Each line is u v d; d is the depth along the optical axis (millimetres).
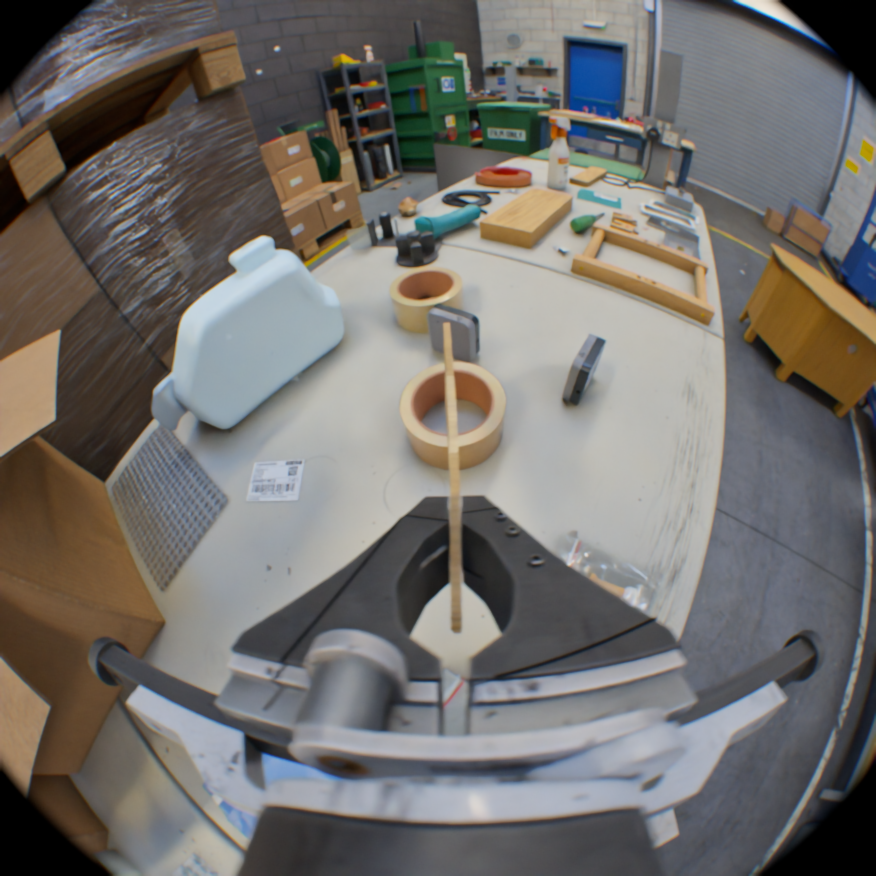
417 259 540
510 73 1811
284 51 1493
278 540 306
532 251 554
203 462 370
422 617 257
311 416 389
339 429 373
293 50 1542
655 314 434
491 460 332
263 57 1409
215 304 299
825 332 821
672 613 225
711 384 353
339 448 359
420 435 300
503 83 3589
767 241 2210
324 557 294
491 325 443
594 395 362
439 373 339
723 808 298
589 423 343
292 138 1830
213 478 355
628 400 353
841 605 544
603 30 1981
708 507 271
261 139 2014
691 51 1504
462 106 2825
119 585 231
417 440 305
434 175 3181
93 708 155
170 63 243
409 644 55
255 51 1308
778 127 1534
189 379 308
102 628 179
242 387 366
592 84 2987
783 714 429
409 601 83
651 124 653
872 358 645
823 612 573
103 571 222
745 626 679
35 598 112
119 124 392
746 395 1165
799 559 729
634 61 2200
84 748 122
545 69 3053
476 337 379
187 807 127
